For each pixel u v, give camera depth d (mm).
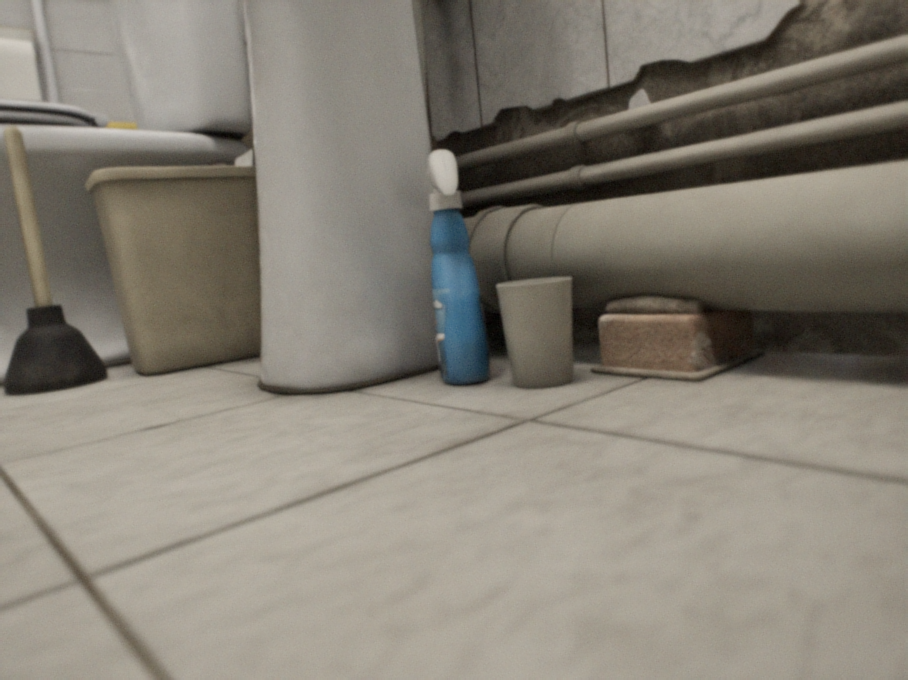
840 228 470
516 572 269
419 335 746
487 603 247
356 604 257
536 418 510
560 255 663
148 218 928
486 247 736
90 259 1126
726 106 634
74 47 1532
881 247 452
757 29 615
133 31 1194
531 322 592
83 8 1543
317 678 213
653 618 226
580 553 279
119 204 910
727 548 270
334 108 688
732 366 599
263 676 217
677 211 574
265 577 287
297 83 680
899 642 200
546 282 584
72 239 1096
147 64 1184
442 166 647
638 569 261
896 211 446
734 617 222
